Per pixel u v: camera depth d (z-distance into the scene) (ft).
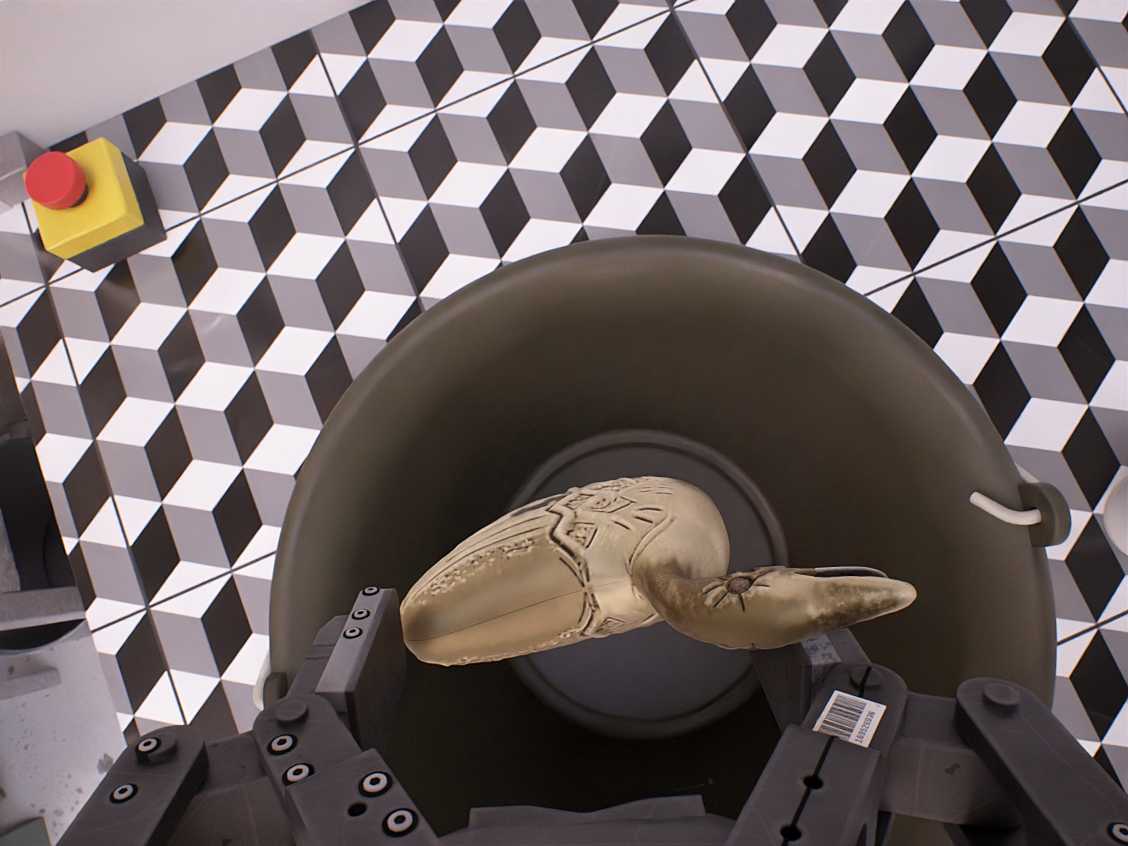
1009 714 0.368
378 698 0.472
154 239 1.984
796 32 1.978
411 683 1.297
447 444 1.332
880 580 0.417
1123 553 1.730
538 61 2.017
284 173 2.019
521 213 1.955
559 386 1.452
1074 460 1.768
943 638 1.130
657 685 1.740
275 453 1.906
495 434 1.480
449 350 1.143
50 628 3.918
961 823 0.383
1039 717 0.364
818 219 1.899
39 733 4.493
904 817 1.047
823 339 1.122
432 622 0.545
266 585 1.857
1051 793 0.320
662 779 1.524
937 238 1.870
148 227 1.929
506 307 1.137
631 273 1.129
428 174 1.990
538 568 0.554
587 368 1.408
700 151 1.947
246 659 1.834
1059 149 1.883
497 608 0.548
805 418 1.350
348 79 2.048
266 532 1.877
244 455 1.910
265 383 1.935
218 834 0.378
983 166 1.890
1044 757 0.340
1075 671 1.699
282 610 1.066
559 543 0.560
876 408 1.141
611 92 1.989
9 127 1.964
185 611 1.862
